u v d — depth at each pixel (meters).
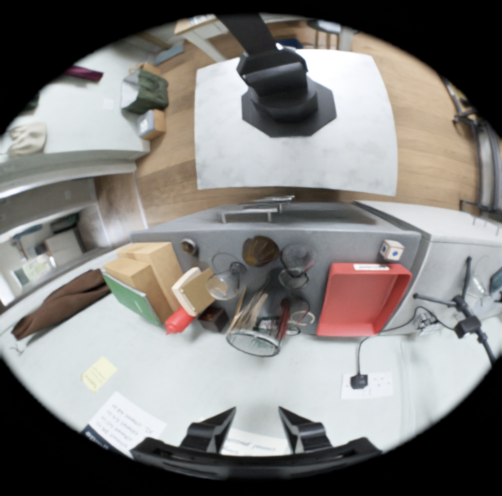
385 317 0.286
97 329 0.456
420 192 0.680
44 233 1.932
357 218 0.412
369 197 0.843
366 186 0.277
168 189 1.277
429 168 0.572
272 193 1.043
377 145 0.224
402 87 0.305
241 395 0.266
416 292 0.268
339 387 0.245
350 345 0.373
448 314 0.243
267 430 0.155
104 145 0.730
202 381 0.308
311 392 0.251
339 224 0.357
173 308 0.449
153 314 0.353
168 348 0.422
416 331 0.309
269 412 0.209
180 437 0.118
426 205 0.696
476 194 0.427
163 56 0.476
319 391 0.249
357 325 0.355
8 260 1.001
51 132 0.303
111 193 1.566
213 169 0.365
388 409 0.122
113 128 0.726
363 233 0.266
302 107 0.190
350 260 0.298
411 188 0.699
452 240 0.190
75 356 0.283
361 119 0.205
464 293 0.159
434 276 0.235
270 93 0.175
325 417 0.166
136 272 0.332
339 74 0.148
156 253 0.382
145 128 0.879
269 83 0.143
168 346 0.431
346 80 0.154
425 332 0.242
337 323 0.379
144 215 1.520
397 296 0.255
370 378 0.236
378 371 0.252
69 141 0.464
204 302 0.399
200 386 0.291
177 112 0.896
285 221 0.424
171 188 1.263
